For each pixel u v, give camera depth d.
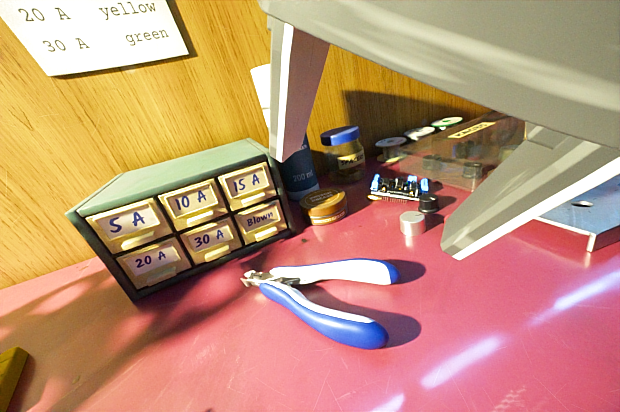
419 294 0.193
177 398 0.169
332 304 0.203
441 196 0.312
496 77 0.054
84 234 0.234
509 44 0.050
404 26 0.056
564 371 0.139
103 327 0.246
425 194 0.294
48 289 0.335
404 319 0.178
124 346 0.219
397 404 0.138
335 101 0.446
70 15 0.306
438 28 0.054
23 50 0.306
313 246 0.280
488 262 0.207
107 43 0.321
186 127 0.377
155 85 0.350
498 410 0.130
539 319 0.162
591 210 0.214
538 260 0.200
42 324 0.275
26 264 0.367
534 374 0.139
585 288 0.175
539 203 0.076
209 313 0.227
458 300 0.182
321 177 0.471
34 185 0.342
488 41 0.051
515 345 0.152
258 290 0.237
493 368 0.144
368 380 0.150
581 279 0.181
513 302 0.174
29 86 0.315
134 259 0.254
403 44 0.058
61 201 0.356
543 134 0.072
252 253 0.296
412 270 0.216
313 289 0.222
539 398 0.132
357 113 0.469
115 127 0.349
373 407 0.139
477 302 0.178
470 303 0.179
